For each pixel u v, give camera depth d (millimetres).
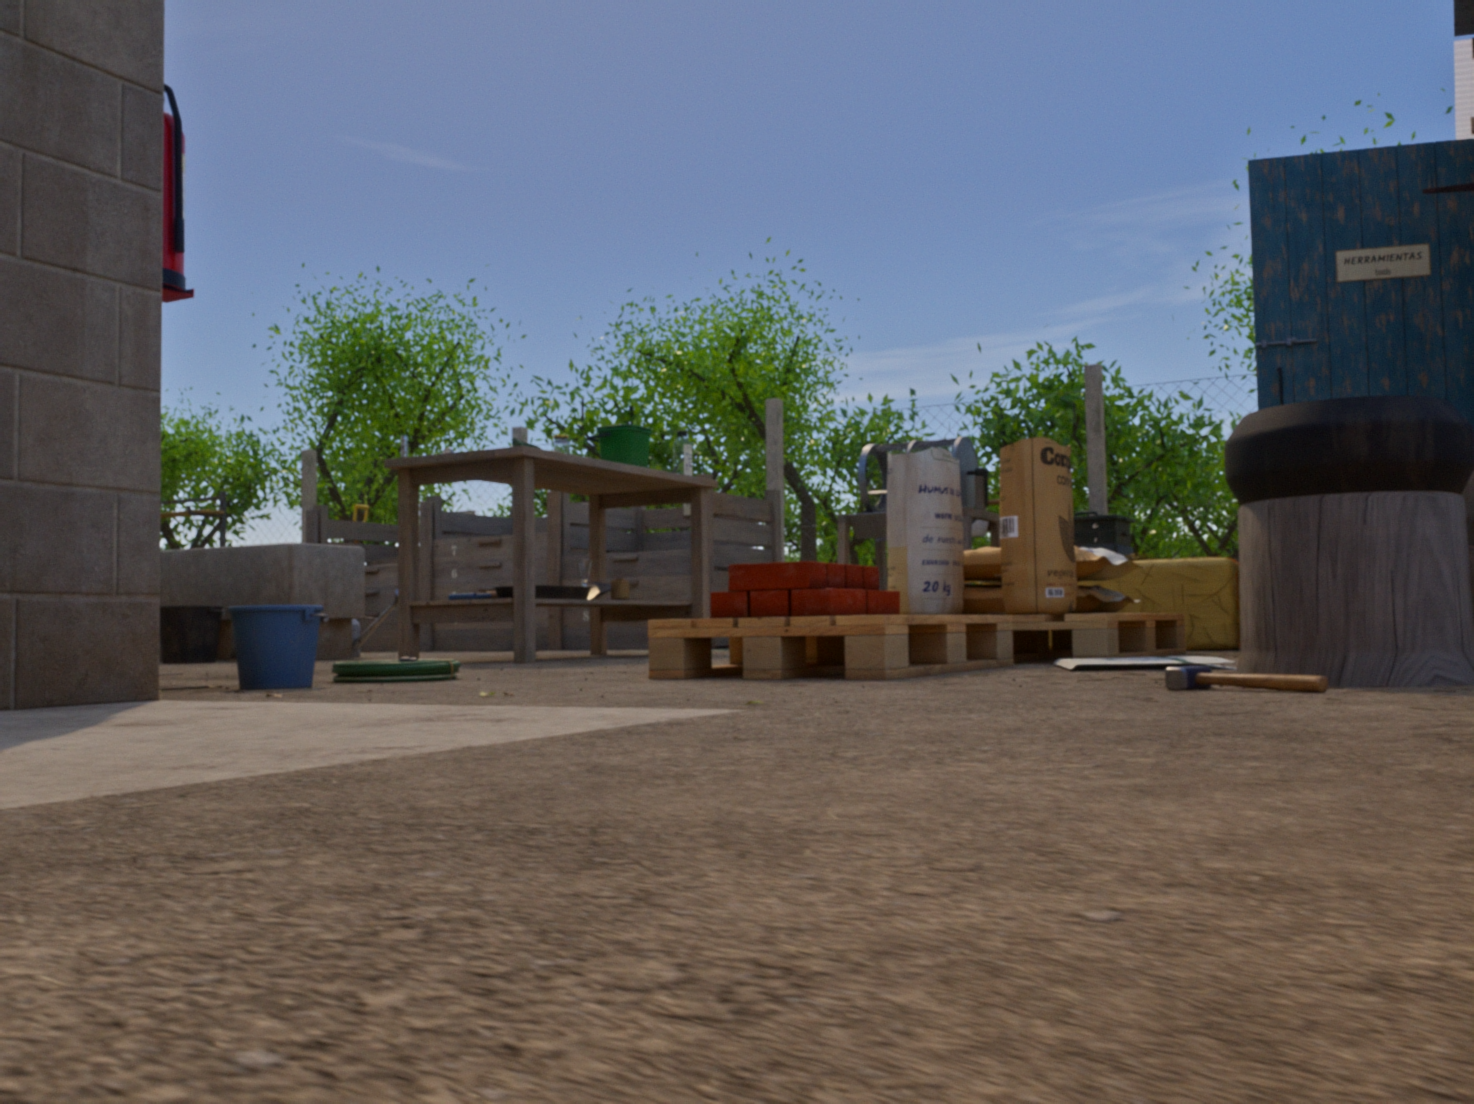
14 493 2352
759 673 3093
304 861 719
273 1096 353
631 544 9162
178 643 6050
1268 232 5522
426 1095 352
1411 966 464
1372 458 2314
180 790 1062
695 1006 431
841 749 1316
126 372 2561
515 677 3531
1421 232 5375
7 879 680
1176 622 4692
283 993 455
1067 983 450
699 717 1823
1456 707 1762
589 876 661
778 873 660
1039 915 555
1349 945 496
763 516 8626
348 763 1260
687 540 9059
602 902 597
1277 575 2421
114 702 2510
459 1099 349
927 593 4055
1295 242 5493
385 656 7121
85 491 2476
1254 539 2480
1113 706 1905
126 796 1028
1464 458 2356
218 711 2172
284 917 577
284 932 548
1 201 2354
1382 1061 366
